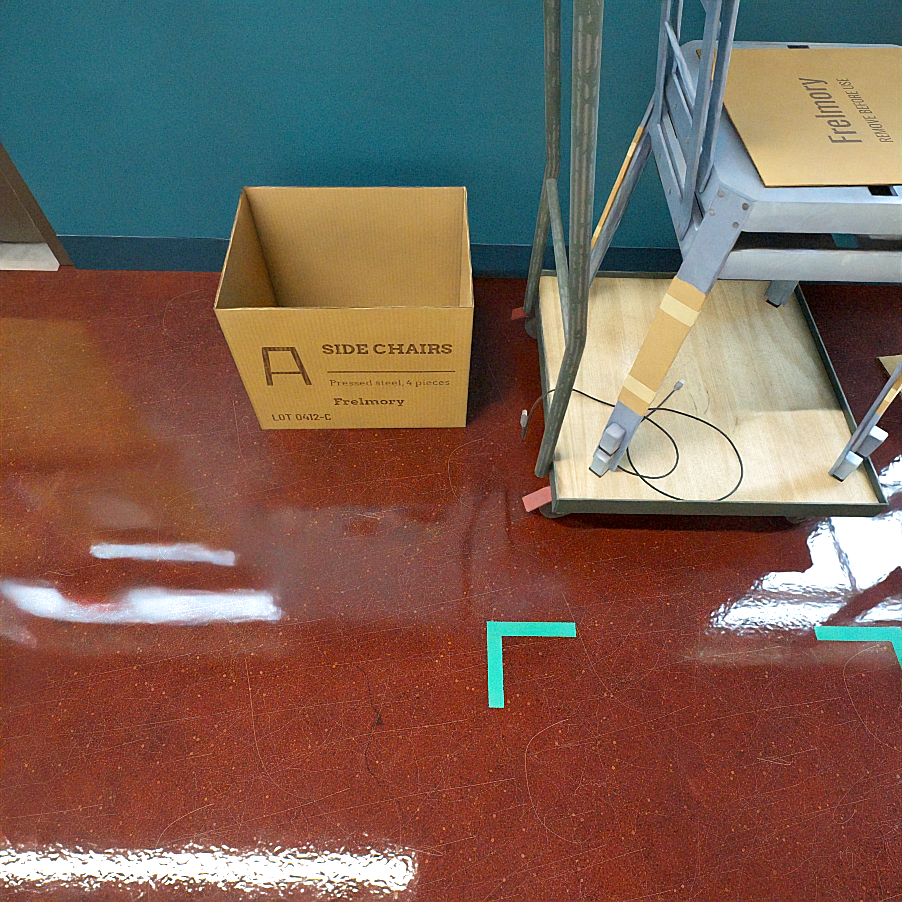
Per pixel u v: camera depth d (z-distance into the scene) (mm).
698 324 1315
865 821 956
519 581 1149
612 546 1190
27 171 1344
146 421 1322
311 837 931
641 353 918
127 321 1471
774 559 1182
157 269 1558
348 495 1237
